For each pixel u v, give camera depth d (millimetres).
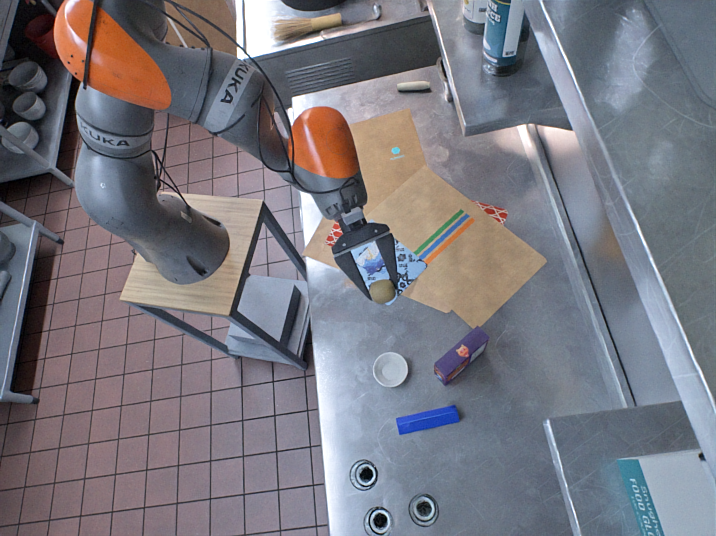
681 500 463
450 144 1330
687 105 303
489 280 1150
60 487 2053
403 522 978
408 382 1089
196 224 1259
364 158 1360
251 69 776
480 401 1046
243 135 792
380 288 864
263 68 1811
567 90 340
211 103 747
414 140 1353
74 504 2013
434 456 1018
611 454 546
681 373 257
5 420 2226
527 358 1065
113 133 846
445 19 865
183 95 731
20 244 2353
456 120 1359
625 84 317
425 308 1152
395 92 1440
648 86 314
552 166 1163
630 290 874
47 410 2209
